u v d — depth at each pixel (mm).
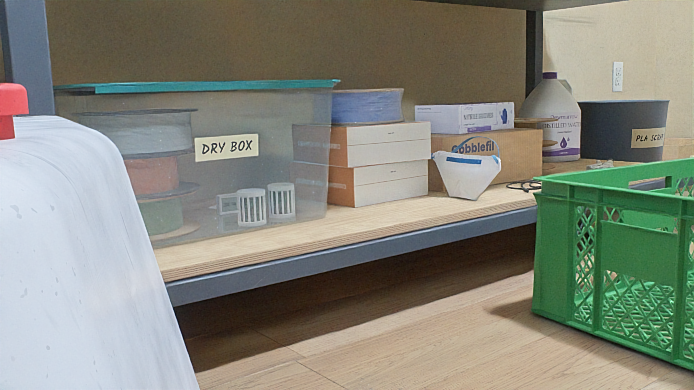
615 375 884
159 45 1409
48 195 157
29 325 134
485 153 1475
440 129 1498
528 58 2108
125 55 1367
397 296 1260
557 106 1881
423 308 1186
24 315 134
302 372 928
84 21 1309
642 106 2035
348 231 1051
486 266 1451
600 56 2444
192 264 876
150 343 234
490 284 1317
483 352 978
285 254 965
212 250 949
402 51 1838
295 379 906
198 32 1461
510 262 1477
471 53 2011
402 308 1189
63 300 146
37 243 143
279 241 994
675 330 887
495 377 892
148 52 1396
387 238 1077
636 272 944
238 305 1234
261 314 1179
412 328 1087
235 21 1513
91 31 1320
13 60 676
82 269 164
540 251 1105
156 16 1398
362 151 1264
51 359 137
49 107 702
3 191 141
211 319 1161
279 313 1182
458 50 1975
